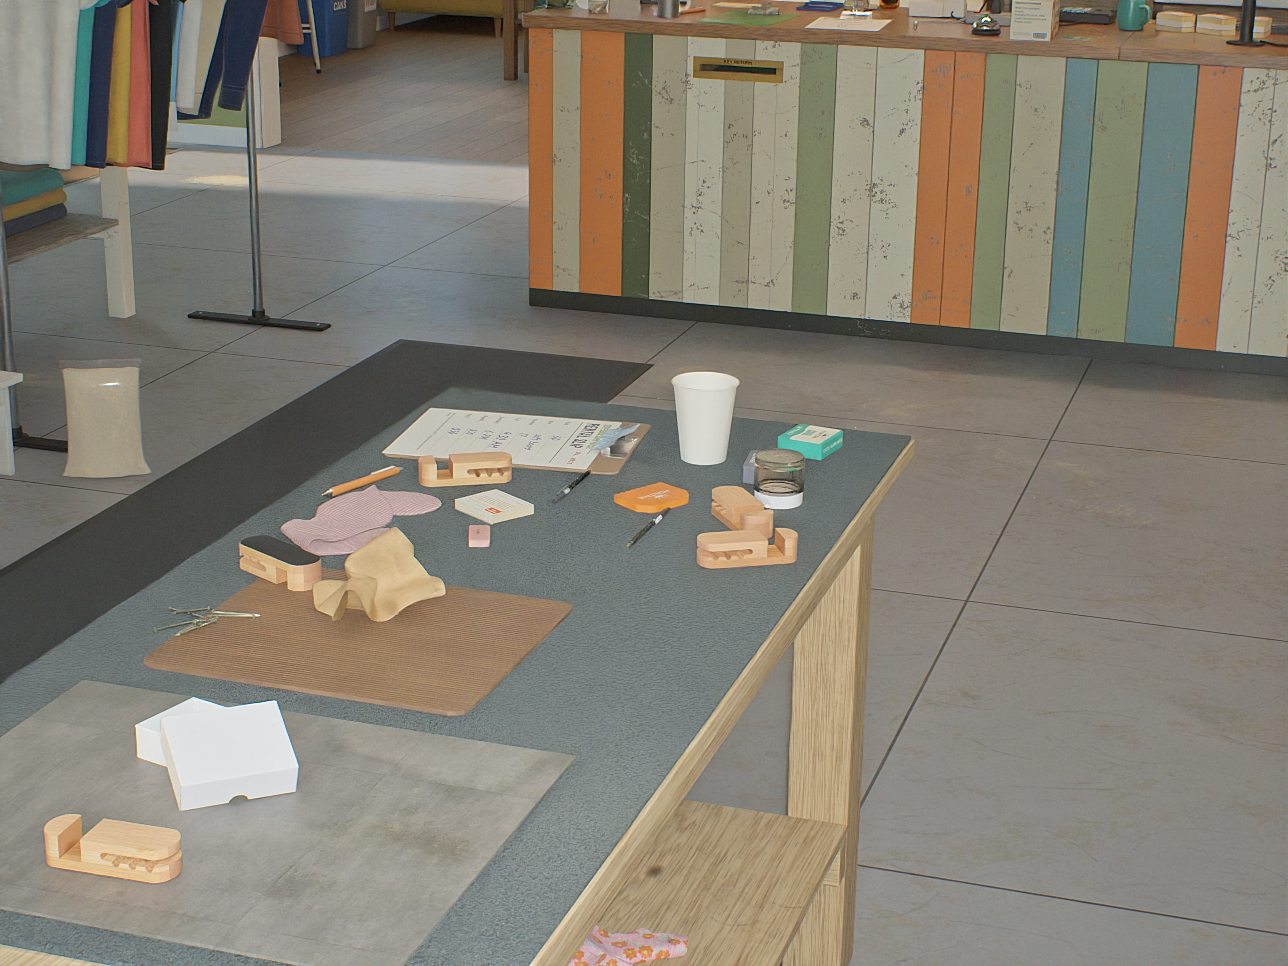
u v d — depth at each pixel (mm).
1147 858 3608
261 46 9594
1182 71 6253
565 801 1997
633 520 2724
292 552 2496
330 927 1772
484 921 1791
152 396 6041
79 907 1796
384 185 8964
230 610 2410
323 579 2504
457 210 8509
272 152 9638
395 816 1957
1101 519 5201
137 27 5619
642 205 6860
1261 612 4652
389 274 7470
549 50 6806
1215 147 6285
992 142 6475
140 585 4682
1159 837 3678
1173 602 4699
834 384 6267
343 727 2132
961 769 3912
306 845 1903
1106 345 6554
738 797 3793
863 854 3605
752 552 2572
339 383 6177
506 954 1743
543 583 2515
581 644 2346
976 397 6165
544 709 2187
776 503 2770
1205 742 4035
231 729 1997
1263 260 6338
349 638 2340
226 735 1990
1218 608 4670
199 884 1835
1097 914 3431
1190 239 6382
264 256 7698
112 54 5563
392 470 2868
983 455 5658
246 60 6099
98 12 5451
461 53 12806
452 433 3041
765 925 2866
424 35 13563
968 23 6691
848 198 6654
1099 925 3399
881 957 3298
